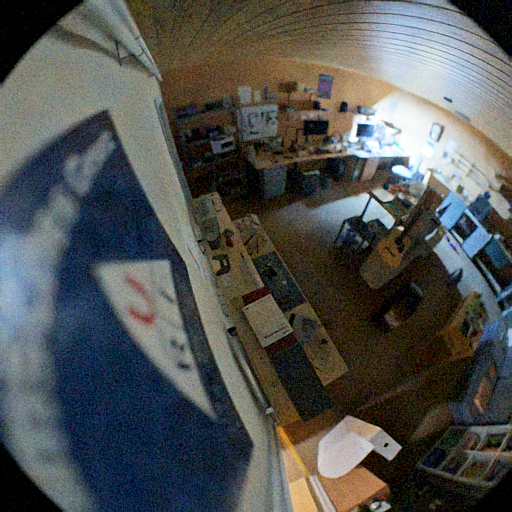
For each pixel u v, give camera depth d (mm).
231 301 971
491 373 932
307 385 609
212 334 506
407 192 2066
